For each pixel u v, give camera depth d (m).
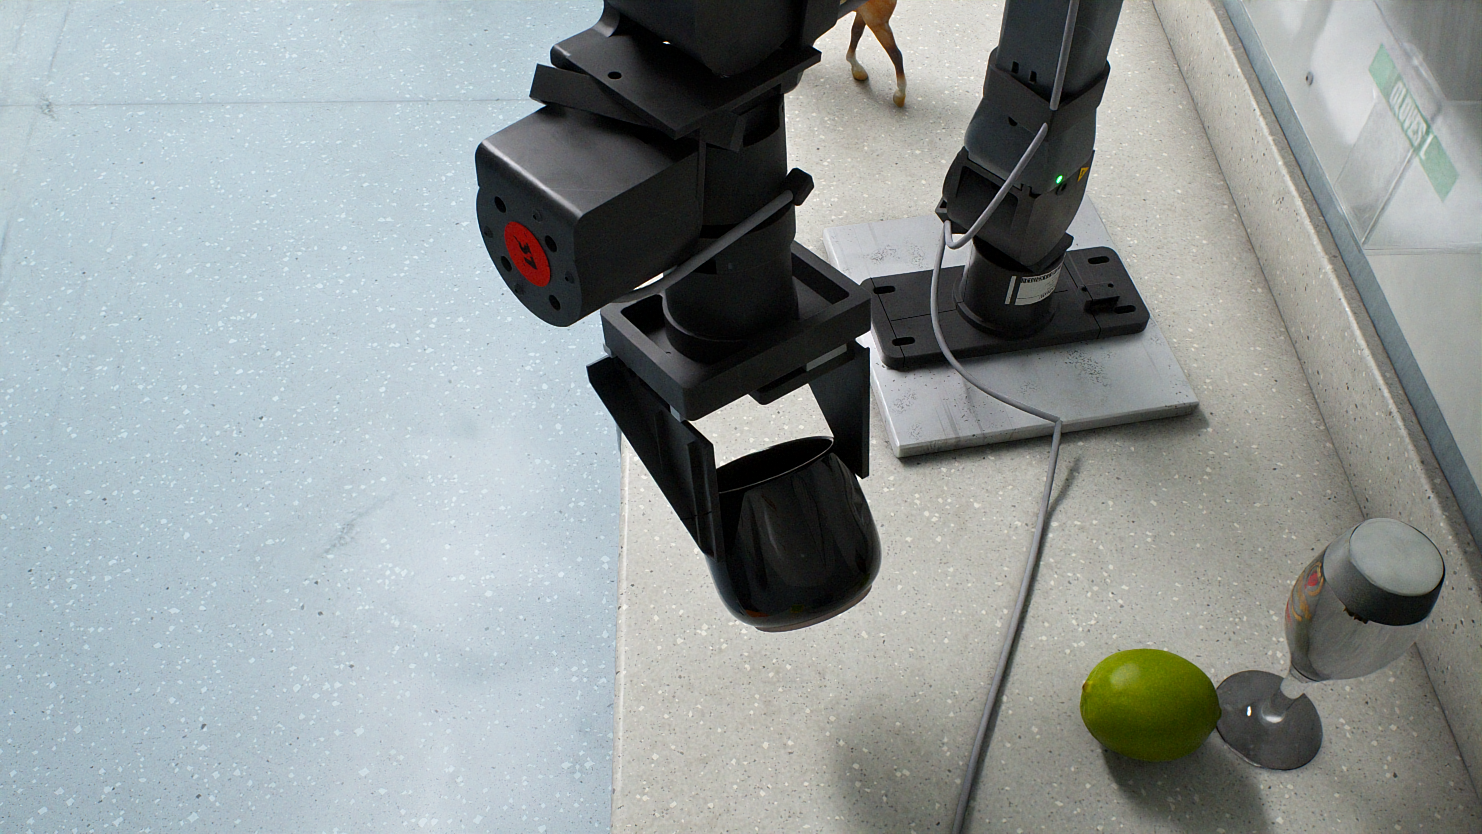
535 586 1.773
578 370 2.020
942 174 0.969
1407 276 0.728
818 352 0.547
